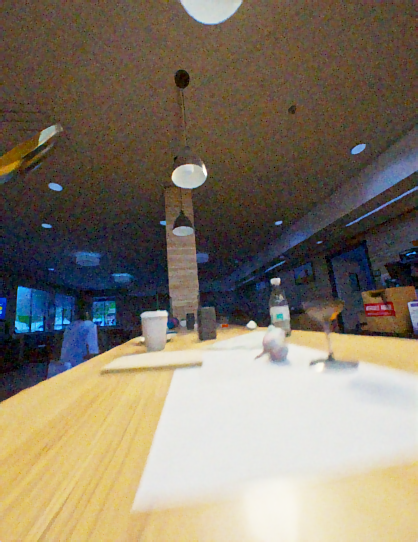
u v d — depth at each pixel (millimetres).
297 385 230
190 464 118
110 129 1637
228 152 2014
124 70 1229
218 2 515
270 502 88
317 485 94
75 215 2916
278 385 237
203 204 2972
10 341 4625
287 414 167
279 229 4122
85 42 1068
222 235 4220
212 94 1433
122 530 80
